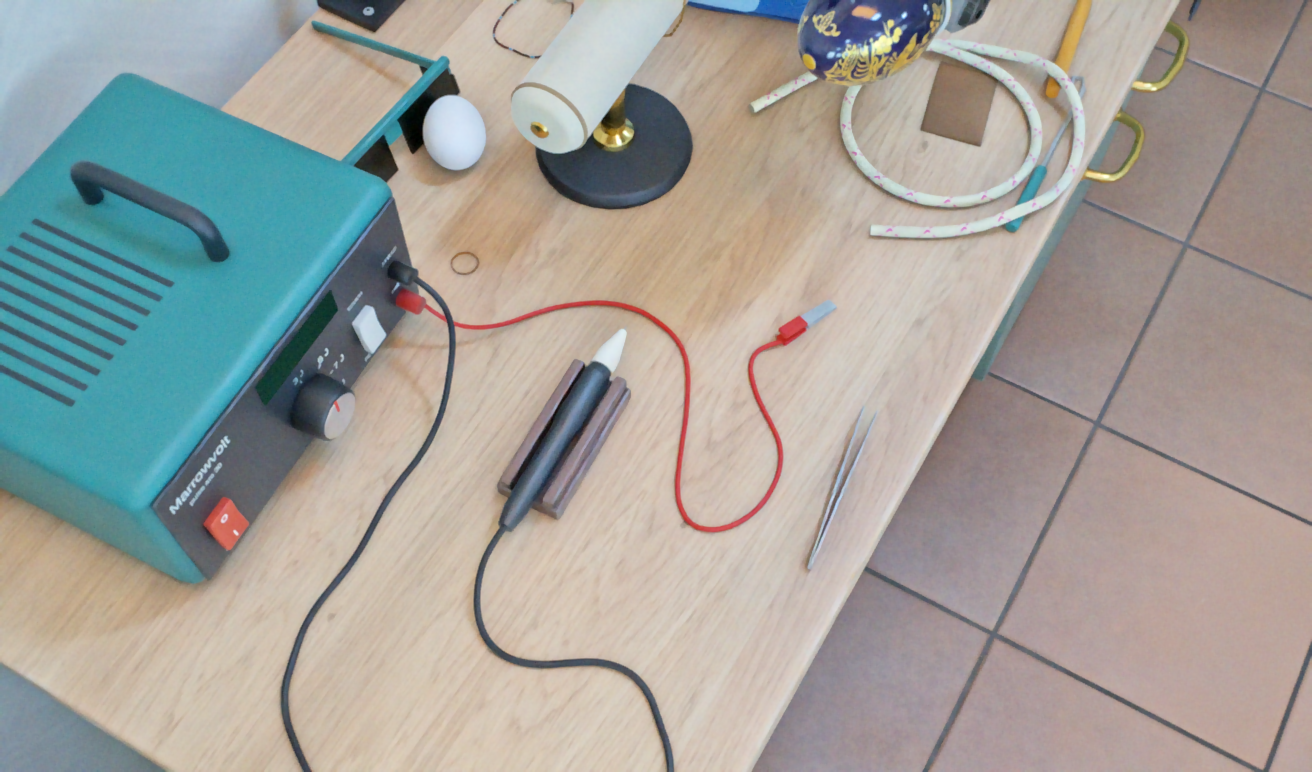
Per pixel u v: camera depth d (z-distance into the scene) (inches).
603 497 33.80
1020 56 40.30
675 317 36.38
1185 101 79.49
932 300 36.71
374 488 33.87
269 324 30.28
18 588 32.52
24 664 31.62
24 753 48.65
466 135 37.46
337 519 33.46
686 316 36.40
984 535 66.04
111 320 30.24
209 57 40.24
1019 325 71.90
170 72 39.04
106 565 32.82
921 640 63.44
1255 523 66.47
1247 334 71.74
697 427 34.77
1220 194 76.20
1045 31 41.49
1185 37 55.53
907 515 66.52
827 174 38.76
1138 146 60.08
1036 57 40.04
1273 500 67.08
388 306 34.50
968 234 37.78
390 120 37.51
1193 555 65.62
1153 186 76.45
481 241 37.54
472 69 40.57
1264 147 77.87
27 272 30.84
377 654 31.80
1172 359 70.96
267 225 31.53
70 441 28.77
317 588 32.58
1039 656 63.19
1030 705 61.99
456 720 31.06
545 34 41.27
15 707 46.82
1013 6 41.98
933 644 63.35
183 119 33.04
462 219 37.89
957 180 38.69
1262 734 61.42
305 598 32.46
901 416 34.97
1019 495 67.09
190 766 30.51
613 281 36.93
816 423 34.85
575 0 41.97
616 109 37.24
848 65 29.44
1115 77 40.61
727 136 39.40
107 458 28.58
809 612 32.38
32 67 34.43
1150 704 62.05
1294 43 81.76
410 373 35.48
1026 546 65.77
